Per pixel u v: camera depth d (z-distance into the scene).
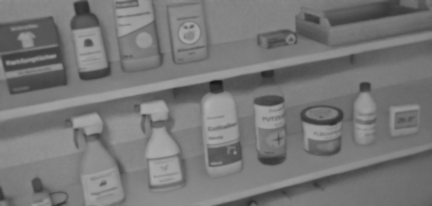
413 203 1.737
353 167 1.282
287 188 1.517
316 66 1.427
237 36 1.318
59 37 1.173
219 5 1.274
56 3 1.147
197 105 1.347
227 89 1.360
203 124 1.225
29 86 1.051
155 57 1.122
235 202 1.472
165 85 1.043
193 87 1.325
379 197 1.675
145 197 1.208
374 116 1.333
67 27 1.172
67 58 1.195
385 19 1.189
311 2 1.355
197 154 1.396
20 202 1.240
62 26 1.167
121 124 1.294
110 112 1.274
